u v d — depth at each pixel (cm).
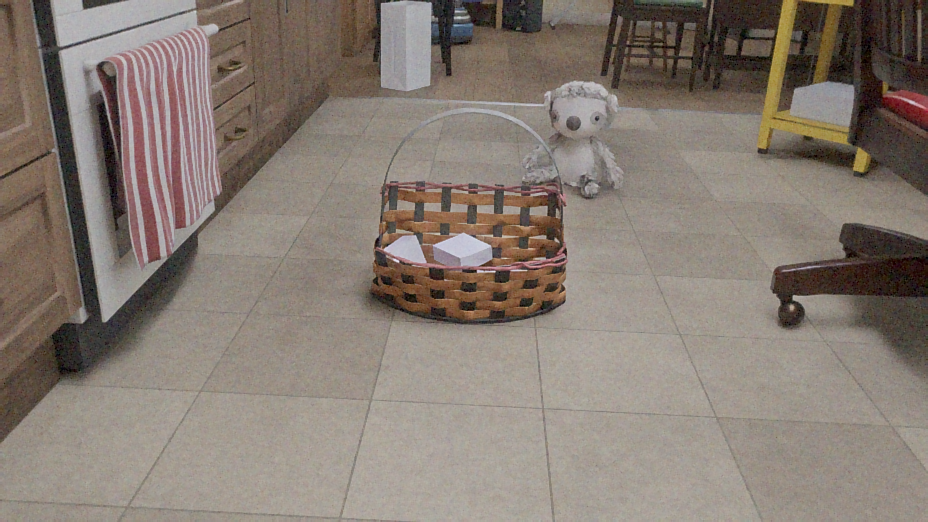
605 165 254.6
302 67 290.5
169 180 144.9
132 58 130.4
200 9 188.1
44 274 124.9
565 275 177.1
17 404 130.3
